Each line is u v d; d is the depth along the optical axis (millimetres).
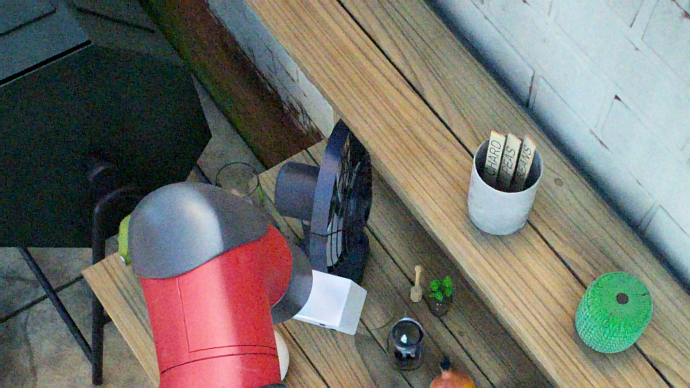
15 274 2223
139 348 1257
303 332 1294
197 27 2174
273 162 2321
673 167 828
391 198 1400
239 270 538
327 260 1111
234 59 2034
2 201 1473
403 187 899
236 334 526
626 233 899
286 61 1691
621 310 782
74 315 2195
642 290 792
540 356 843
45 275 2230
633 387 831
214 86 2391
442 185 900
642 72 786
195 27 2193
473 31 1001
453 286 1348
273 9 970
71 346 2162
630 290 791
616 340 795
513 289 860
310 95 1684
